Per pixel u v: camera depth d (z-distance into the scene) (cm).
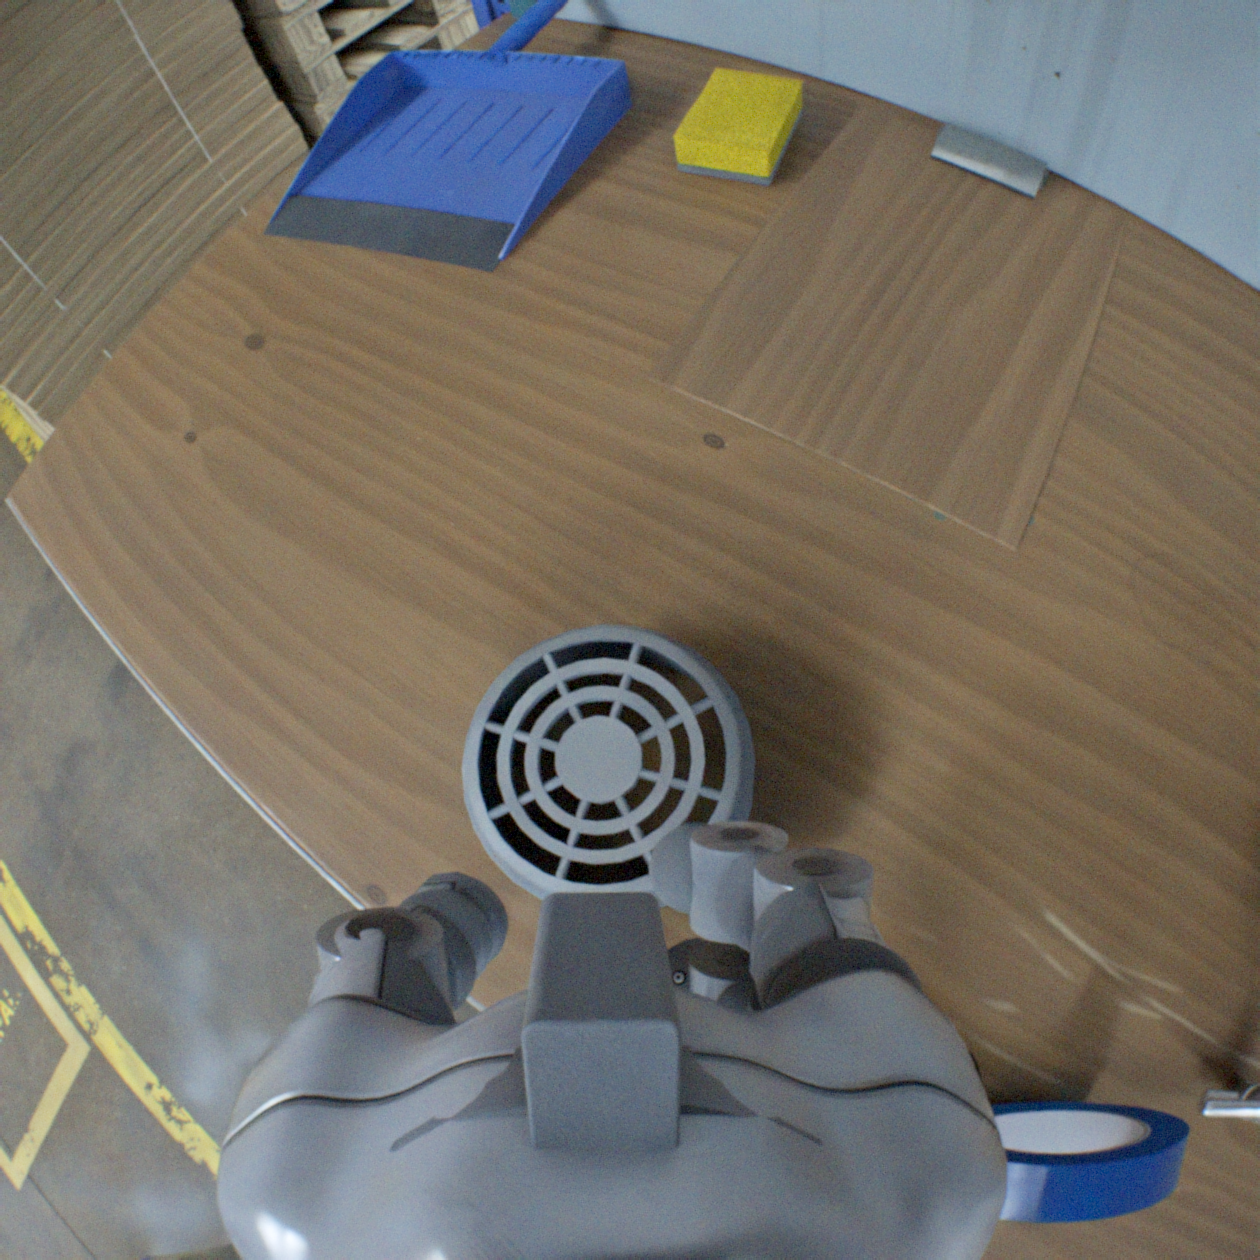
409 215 54.5
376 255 54.1
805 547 42.2
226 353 52.8
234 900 123.7
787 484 43.6
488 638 42.4
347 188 57.4
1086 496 41.5
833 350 46.1
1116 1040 31.5
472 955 16.1
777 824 37.6
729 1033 8.9
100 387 54.3
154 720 137.3
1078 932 33.8
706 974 16.9
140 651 44.9
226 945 121.0
